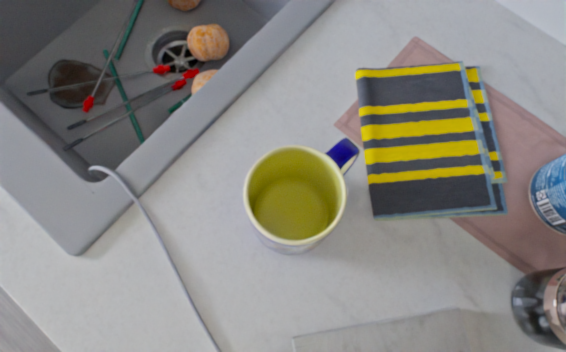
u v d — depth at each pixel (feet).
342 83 1.644
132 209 1.493
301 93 1.631
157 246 1.455
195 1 2.358
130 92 2.294
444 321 1.328
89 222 1.449
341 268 1.433
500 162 1.537
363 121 1.572
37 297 1.404
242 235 1.466
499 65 1.668
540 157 1.550
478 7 1.750
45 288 1.413
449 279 1.422
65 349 1.356
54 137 2.040
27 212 1.462
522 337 1.368
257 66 1.632
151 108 2.265
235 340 1.364
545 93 1.631
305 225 1.454
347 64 1.669
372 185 1.503
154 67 2.338
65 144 2.146
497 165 1.533
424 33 1.712
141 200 1.503
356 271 1.430
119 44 2.384
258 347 1.358
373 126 1.562
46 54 2.356
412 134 1.561
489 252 1.449
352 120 1.594
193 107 1.580
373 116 1.574
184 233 1.468
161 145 1.534
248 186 1.187
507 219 1.481
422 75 1.635
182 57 2.469
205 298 1.403
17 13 2.112
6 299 4.269
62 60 2.350
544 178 1.432
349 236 1.465
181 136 1.545
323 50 1.688
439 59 1.673
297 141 1.571
